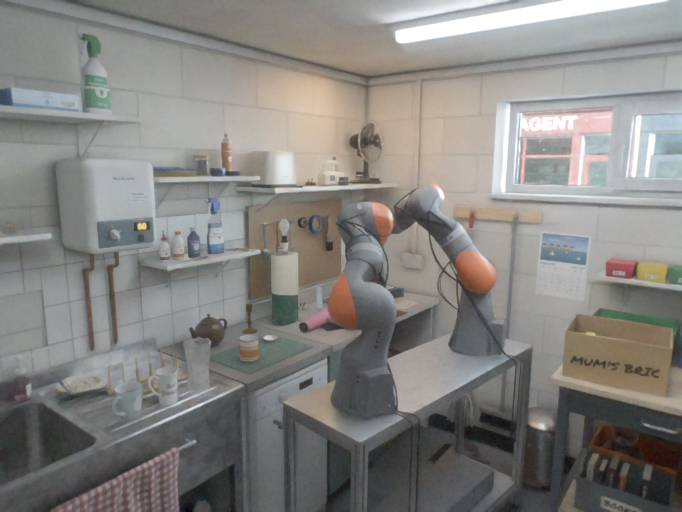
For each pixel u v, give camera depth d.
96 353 2.061
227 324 2.606
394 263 3.417
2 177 1.729
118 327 2.127
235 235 2.582
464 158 3.015
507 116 3.004
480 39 2.335
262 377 2.002
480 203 2.993
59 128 1.857
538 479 2.736
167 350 2.282
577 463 2.589
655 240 2.480
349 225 1.974
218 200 2.328
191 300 2.409
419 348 2.398
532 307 2.892
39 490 1.358
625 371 1.998
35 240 1.829
